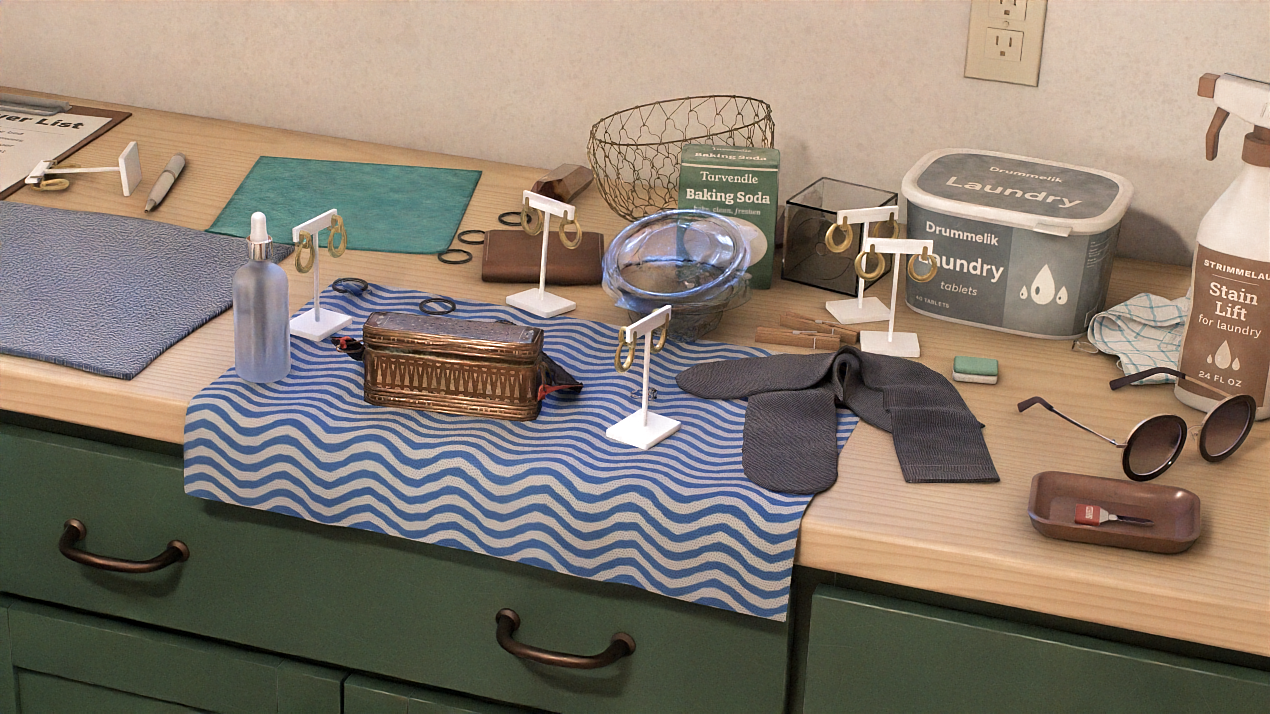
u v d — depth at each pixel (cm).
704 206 208.7
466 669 189.2
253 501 186.0
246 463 185.0
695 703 183.4
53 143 238.1
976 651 173.6
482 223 223.9
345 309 203.7
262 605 193.3
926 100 223.4
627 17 229.8
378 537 186.9
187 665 198.4
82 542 196.8
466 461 179.4
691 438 183.6
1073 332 203.8
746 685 181.2
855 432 186.0
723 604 175.7
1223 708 169.0
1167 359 200.6
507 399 184.5
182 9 245.3
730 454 181.4
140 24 247.6
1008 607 173.5
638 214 227.6
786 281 213.7
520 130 238.3
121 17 248.0
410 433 182.2
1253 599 164.5
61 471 194.6
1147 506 175.2
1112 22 214.8
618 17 230.1
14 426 196.3
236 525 190.9
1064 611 168.5
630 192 233.0
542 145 238.1
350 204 226.5
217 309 201.6
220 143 241.3
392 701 192.9
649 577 177.1
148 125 245.5
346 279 209.1
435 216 224.5
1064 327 203.3
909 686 176.6
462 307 205.0
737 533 173.6
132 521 194.2
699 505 174.4
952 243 203.3
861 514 173.6
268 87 245.6
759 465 179.3
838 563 172.9
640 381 192.7
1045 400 192.8
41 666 203.7
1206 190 218.1
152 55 248.6
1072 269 200.7
